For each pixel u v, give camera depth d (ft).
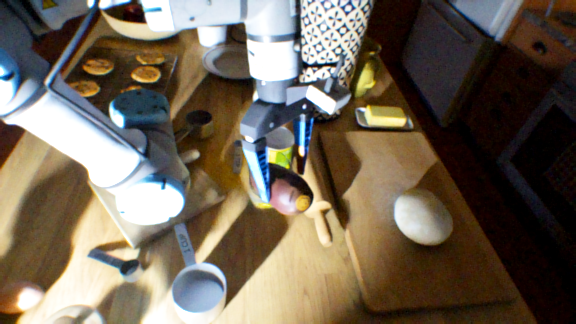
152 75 3.153
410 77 10.003
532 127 6.264
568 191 5.391
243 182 2.491
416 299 1.942
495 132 7.243
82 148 1.335
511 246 6.220
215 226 2.199
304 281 2.011
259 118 1.333
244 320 1.813
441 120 8.338
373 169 2.657
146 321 1.749
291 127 2.738
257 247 2.130
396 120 3.105
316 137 2.957
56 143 1.297
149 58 3.342
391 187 2.544
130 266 1.915
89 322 1.450
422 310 1.962
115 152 1.419
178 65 3.489
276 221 2.286
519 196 6.623
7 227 2.015
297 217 2.331
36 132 1.247
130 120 1.737
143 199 1.536
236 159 2.604
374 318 1.909
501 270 2.152
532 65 6.358
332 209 2.419
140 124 1.758
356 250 2.121
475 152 8.054
